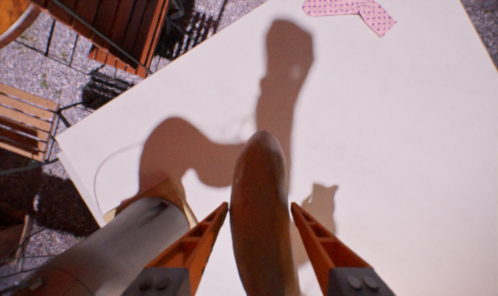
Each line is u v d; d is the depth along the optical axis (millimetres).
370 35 392
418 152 401
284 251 93
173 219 390
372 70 396
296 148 415
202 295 448
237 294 443
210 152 426
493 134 391
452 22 382
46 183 1248
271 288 84
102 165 442
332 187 416
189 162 430
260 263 87
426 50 388
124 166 439
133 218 343
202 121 423
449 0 380
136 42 554
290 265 92
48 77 1201
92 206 453
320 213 421
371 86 398
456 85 389
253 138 138
